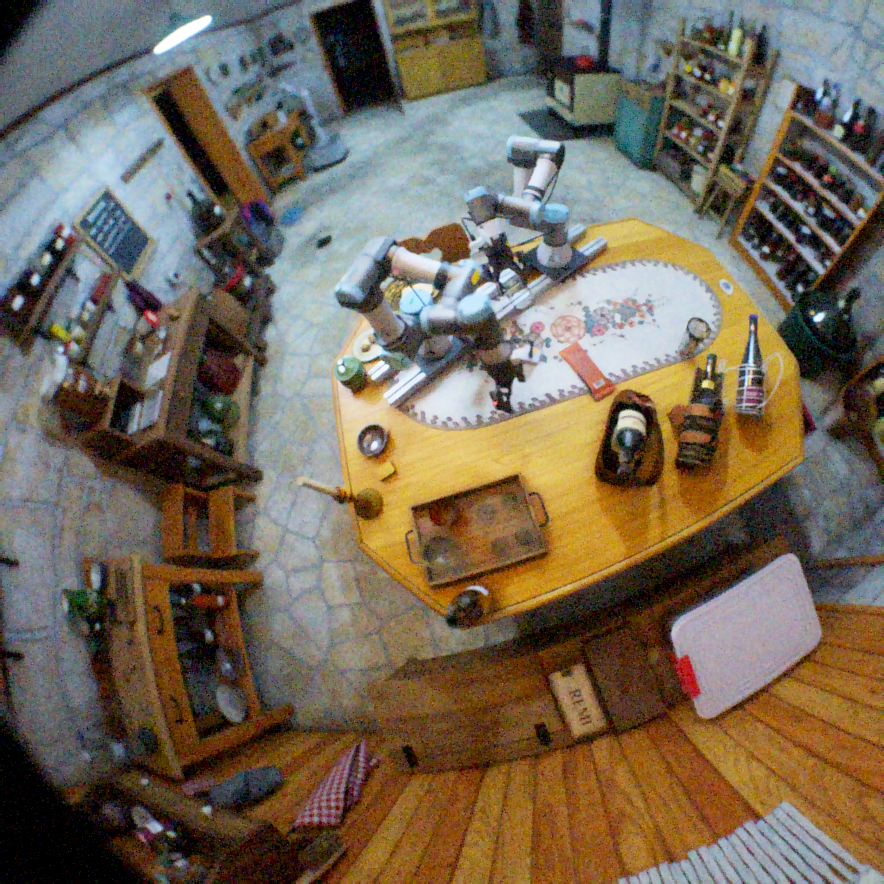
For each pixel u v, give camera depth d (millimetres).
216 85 1882
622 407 959
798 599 727
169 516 1151
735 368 932
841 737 300
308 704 1118
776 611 724
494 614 750
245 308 2141
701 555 1422
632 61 2587
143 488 1100
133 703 412
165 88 1781
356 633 1321
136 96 924
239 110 2264
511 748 773
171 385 1108
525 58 4425
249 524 1564
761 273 2151
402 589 1428
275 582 1420
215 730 783
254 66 2585
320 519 1586
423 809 512
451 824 446
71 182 624
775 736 434
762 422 929
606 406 985
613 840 318
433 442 963
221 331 1646
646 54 2354
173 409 1115
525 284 920
